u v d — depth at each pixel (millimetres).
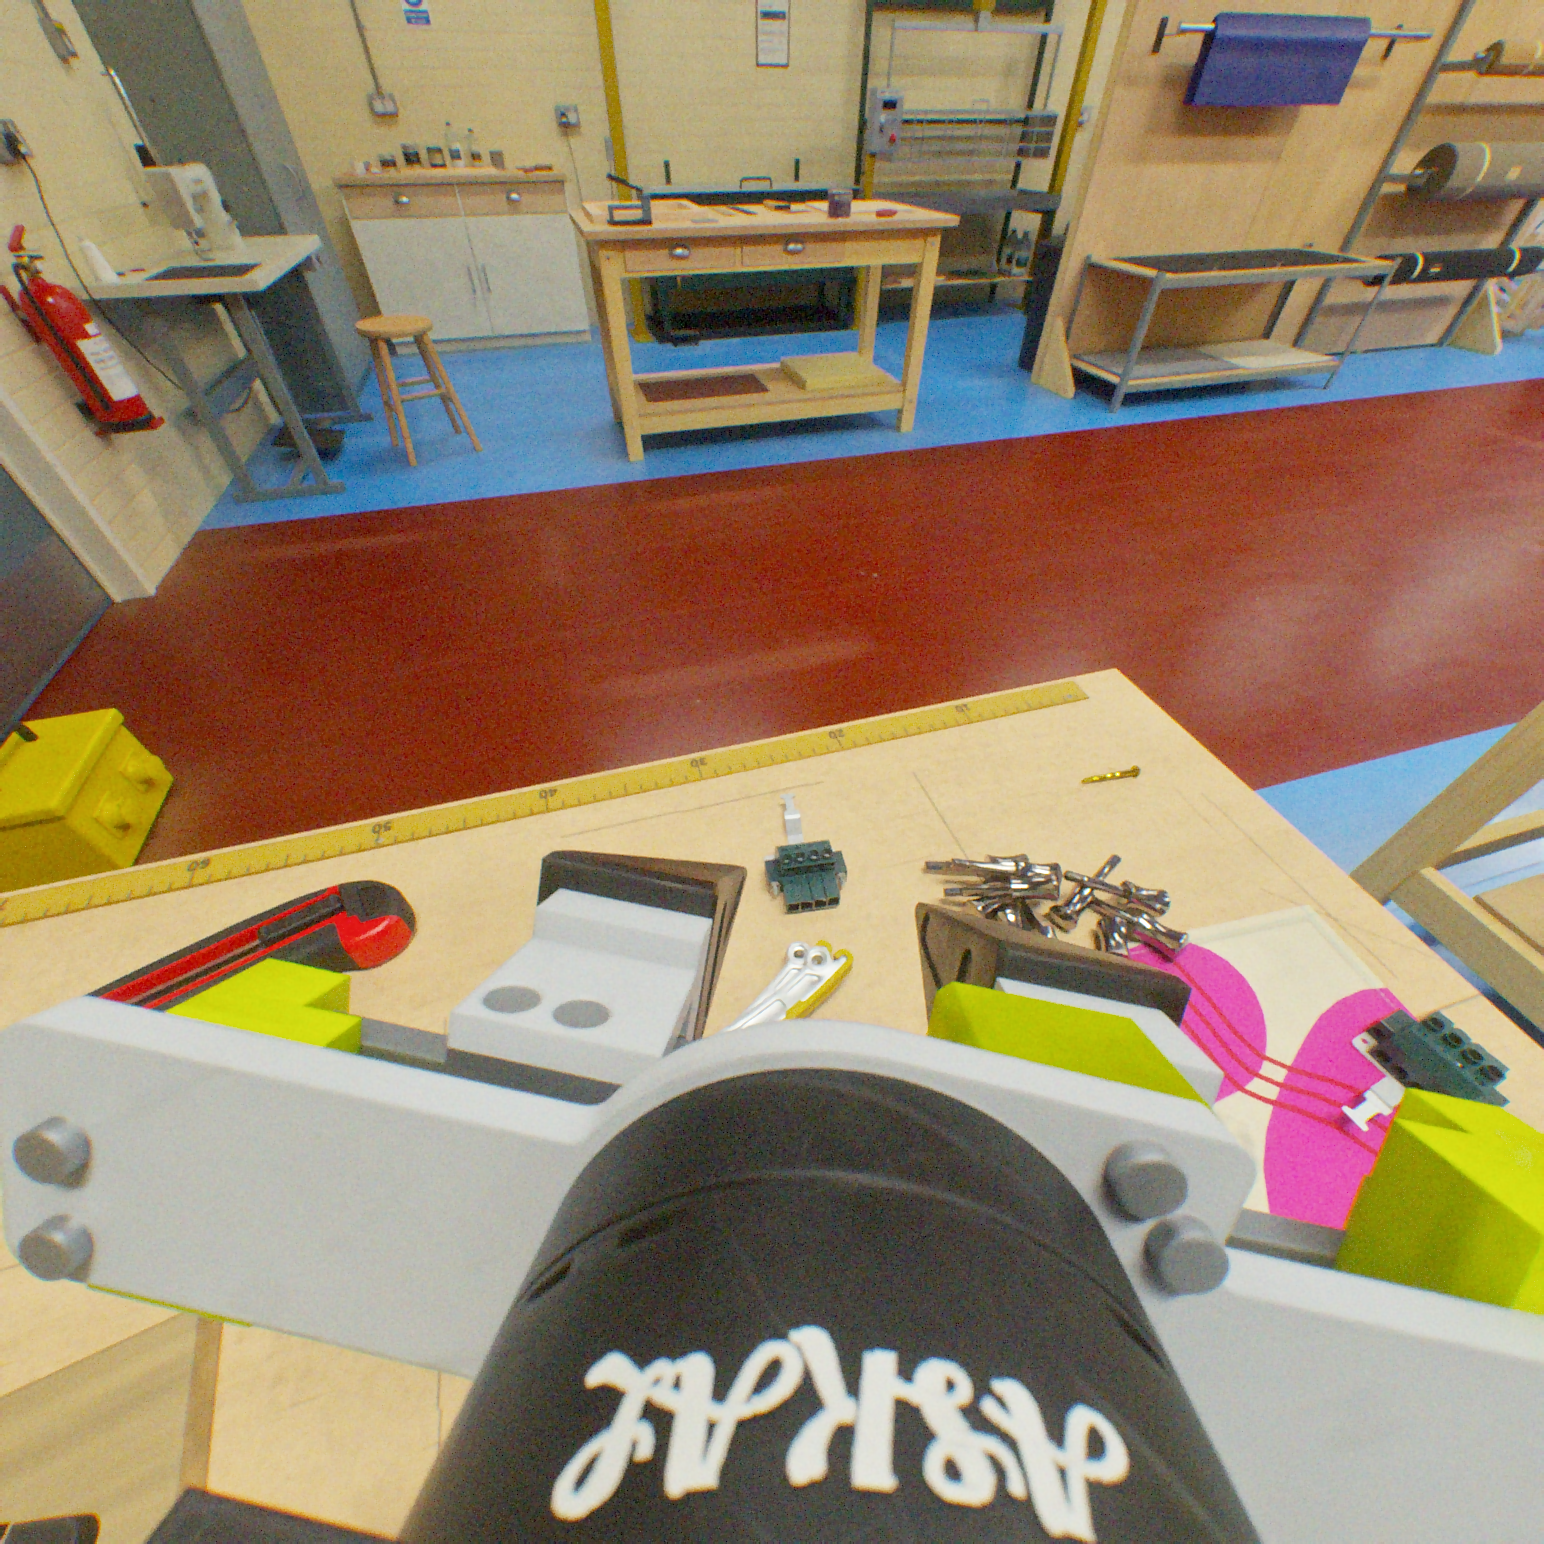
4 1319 234
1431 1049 277
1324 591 2243
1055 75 4825
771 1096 50
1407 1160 68
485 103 4112
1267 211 3645
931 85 4664
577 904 87
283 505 2741
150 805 1490
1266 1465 56
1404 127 3520
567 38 4024
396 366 4253
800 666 1940
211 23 2708
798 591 2245
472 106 4105
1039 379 3937
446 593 2236
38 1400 207
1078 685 490
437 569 2354
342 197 3828
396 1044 81
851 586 2268
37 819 1242
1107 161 3258
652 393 3164
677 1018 72
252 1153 60
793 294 5312
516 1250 59
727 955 335
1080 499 2780
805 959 309
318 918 322
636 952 83
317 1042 74
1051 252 3734
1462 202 3933
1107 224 3456
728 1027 287
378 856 379
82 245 2117
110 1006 63
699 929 86
